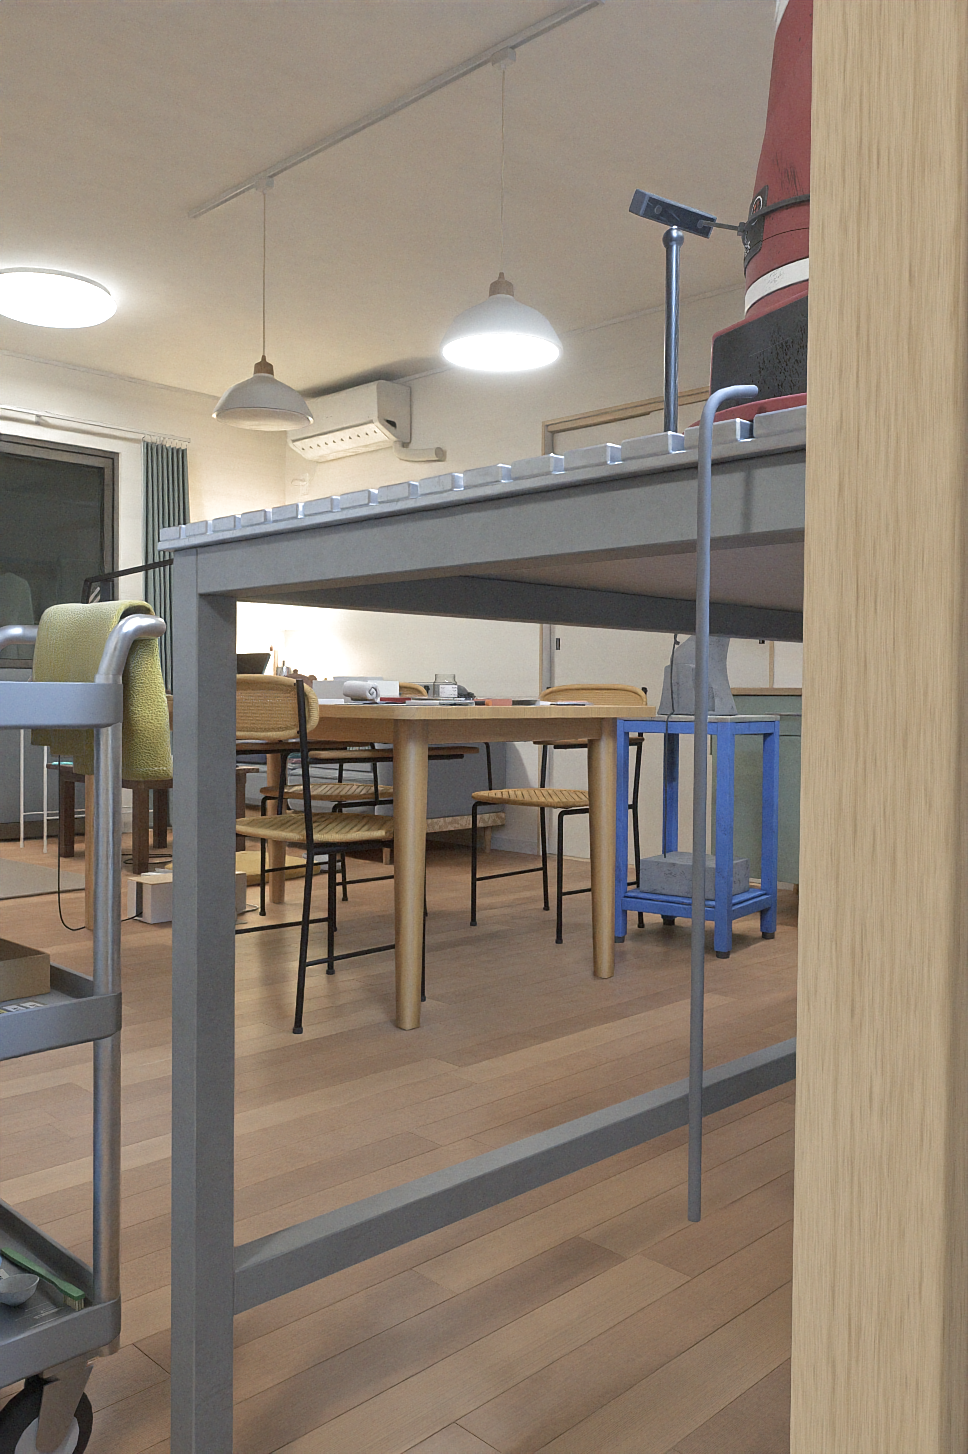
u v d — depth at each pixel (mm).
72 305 4692
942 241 133
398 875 2589
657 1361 1303
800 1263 147
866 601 140
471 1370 1282
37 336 5431
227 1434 1051
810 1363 147
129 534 6145
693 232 1503
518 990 2938
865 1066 141
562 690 3983
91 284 4671
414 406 6030
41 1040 1035
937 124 134
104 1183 1086
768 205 656
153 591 6092
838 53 142
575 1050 2444
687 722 3371
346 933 3617
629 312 5011
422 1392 1241
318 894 4316
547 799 3592
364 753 2599
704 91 3179
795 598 1472
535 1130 1992
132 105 3284
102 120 3372
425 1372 1277
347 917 3877
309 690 2533
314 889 4426
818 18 144
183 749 1028
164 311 5057
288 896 4268
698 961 578
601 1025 2632
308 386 6268
